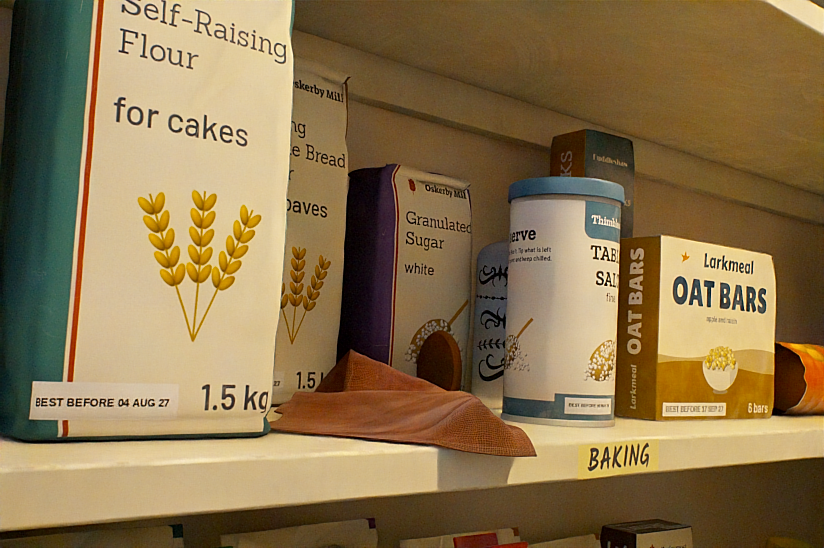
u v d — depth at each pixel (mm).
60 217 338
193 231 369
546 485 887
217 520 653
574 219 548
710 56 702
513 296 566
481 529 827
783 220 1215
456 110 795
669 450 505
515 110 845
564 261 546
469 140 831
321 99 602
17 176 353
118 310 350
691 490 1053
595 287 548
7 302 347
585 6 614
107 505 296
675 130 935
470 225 689
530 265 555
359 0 624
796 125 891
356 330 644
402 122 779
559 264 547
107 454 316
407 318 645
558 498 899
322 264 590
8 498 276
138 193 355
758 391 693
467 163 829
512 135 841
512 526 854
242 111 387
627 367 639
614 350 561
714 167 1069
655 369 620
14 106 368
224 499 324
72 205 341
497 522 841
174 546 560
